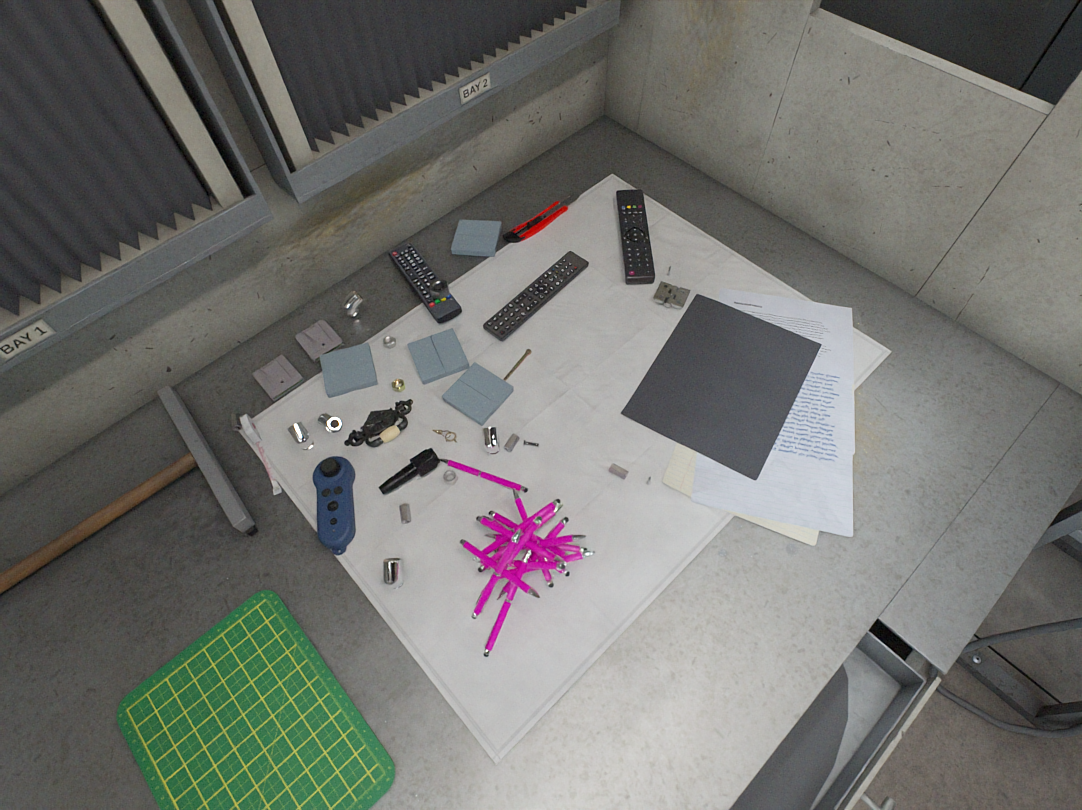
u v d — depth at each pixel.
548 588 0.800
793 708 0.720
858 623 0.766
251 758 0.711
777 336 0.993
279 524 0.861
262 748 0.716
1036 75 1.409
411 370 0.987
